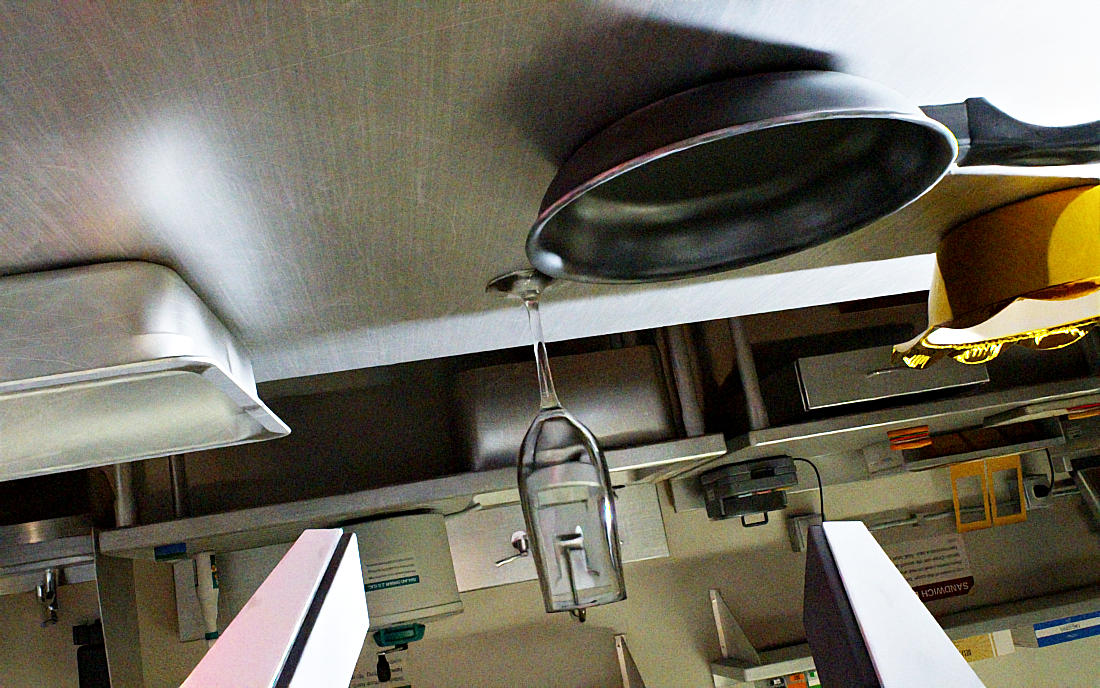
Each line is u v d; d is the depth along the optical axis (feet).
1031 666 10.133
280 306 2.068
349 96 1.258
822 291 2.808
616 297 2.475
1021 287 2.131
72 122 1.203
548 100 1.364
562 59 1.260
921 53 1.422
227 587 9.062
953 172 1.972
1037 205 2.192
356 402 9.837
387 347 2.570
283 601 0.411
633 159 1.301
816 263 2.488
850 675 0.368
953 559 10.269
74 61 1.079
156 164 1.348
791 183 1.786
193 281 1.828
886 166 1.659
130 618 8.862
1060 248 2.120
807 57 1.372
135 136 1.263
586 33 1.207
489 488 7.347
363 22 1.102
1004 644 9.334
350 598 0.449
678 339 7.926
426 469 9.778
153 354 1.590
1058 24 1.407
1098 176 2.172
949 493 10.445
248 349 2.354
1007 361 10.882
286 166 1.424
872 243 2.394
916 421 7.987
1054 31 1.427
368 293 2.086
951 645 0.363
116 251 1.624
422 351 2.680
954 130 1.503
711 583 9.896
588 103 1.394
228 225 1.598
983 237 2.250
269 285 1.924
